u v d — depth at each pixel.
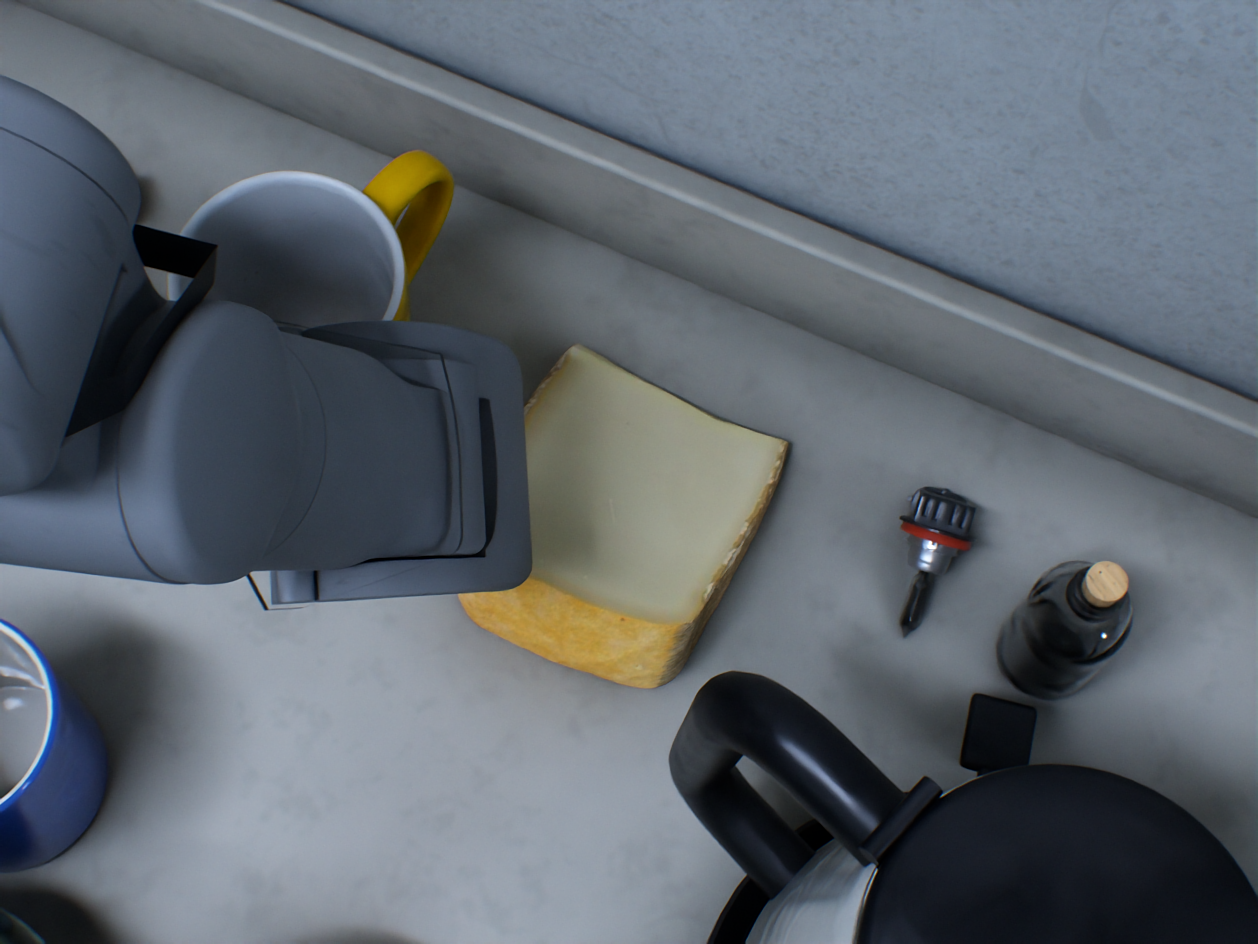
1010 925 0.524
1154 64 0.605
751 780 0.761
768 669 0.778
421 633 0.777
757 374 0.824
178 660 0.769
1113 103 0.631
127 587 0.779
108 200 0.385
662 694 0.772
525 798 0.755
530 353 0.824
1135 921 0.525
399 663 0.773
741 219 0.772
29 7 0.875
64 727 0.673
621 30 0.716
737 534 0.763
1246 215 0.654
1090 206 0.688
